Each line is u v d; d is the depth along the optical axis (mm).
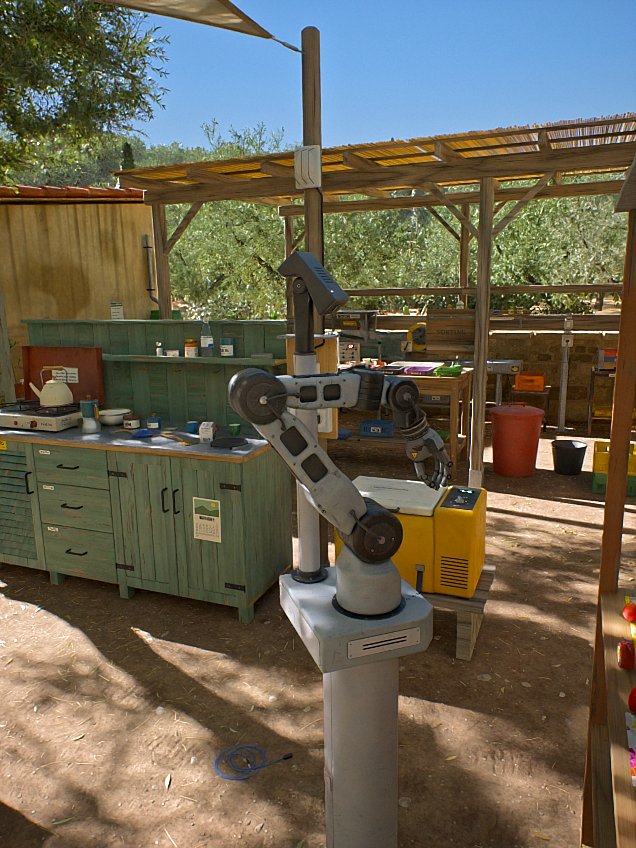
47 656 2846
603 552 1516
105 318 8249
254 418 1187
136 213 8686
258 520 3088
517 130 4168
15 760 2220
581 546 3932
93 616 3191
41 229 7200
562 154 4382
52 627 3092
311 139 2918
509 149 5024
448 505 2722
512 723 2356
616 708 1110
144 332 3579
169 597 3369
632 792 928
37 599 3379
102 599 3366
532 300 20819
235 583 3028
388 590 1332
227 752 2235
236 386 1187
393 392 1284
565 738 2275
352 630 1285
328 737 1421
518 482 5233
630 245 1368
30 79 3179
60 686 2628
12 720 2426
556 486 5110
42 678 2684
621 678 1194
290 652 2834
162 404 3631
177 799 2034
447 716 2398
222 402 3475
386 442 5657
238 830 1913
